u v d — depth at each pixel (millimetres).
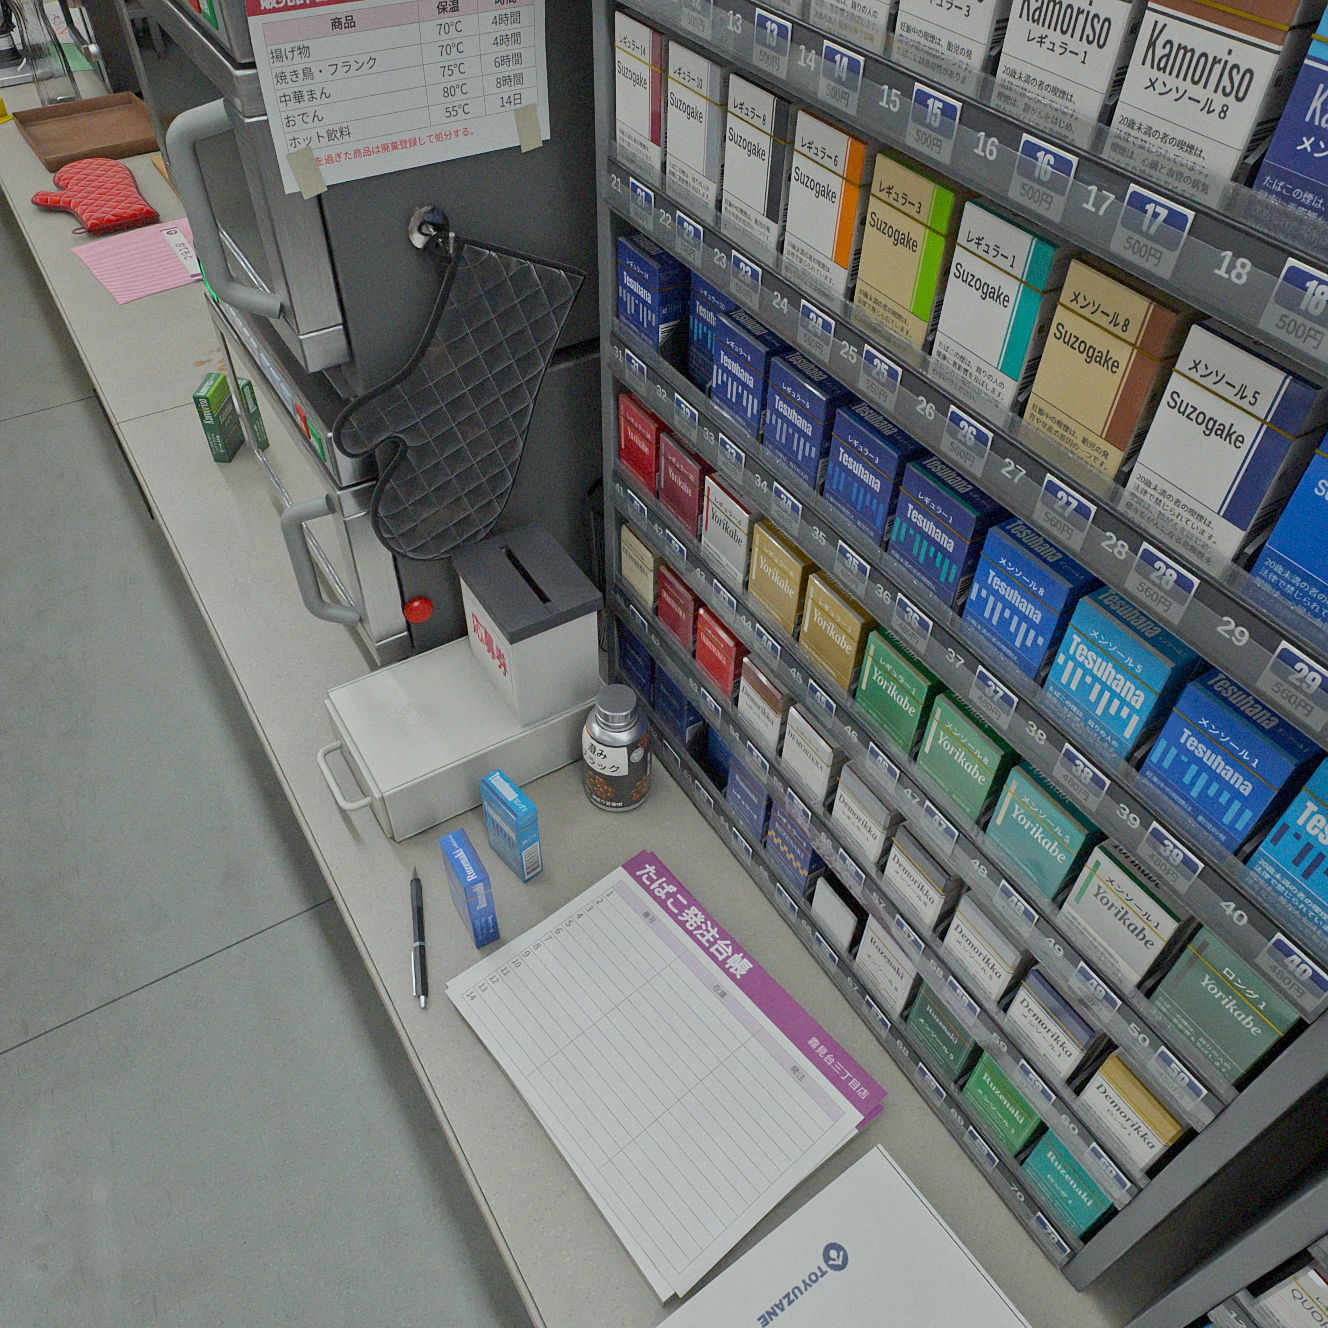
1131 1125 649
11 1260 1470
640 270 772
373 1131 1598
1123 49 405
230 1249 1485
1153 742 529
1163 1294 726
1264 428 409
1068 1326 760
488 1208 805
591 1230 796
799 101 575
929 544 607
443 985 927
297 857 1924
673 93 657
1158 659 497
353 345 864
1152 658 499
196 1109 1615
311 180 763
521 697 996
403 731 1021
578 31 800
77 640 2284
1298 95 355
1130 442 467
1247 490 425
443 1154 1578
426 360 866
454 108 785
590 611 965
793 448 689
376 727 1024
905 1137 847
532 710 1017
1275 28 354
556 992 907
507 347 891
